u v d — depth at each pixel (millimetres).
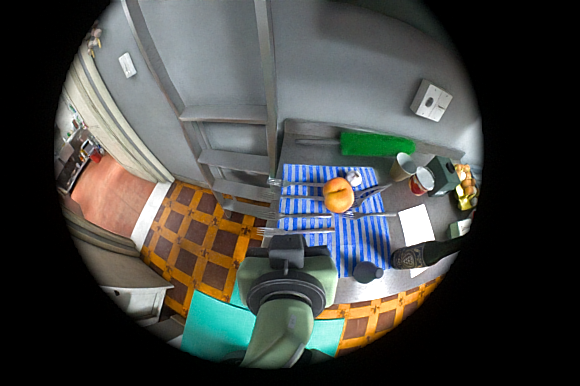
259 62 376
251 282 91
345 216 317
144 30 229
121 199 1210
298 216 325
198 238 999
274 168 569
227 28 304
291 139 522
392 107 361
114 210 1089
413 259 139
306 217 323
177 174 1311
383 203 320
